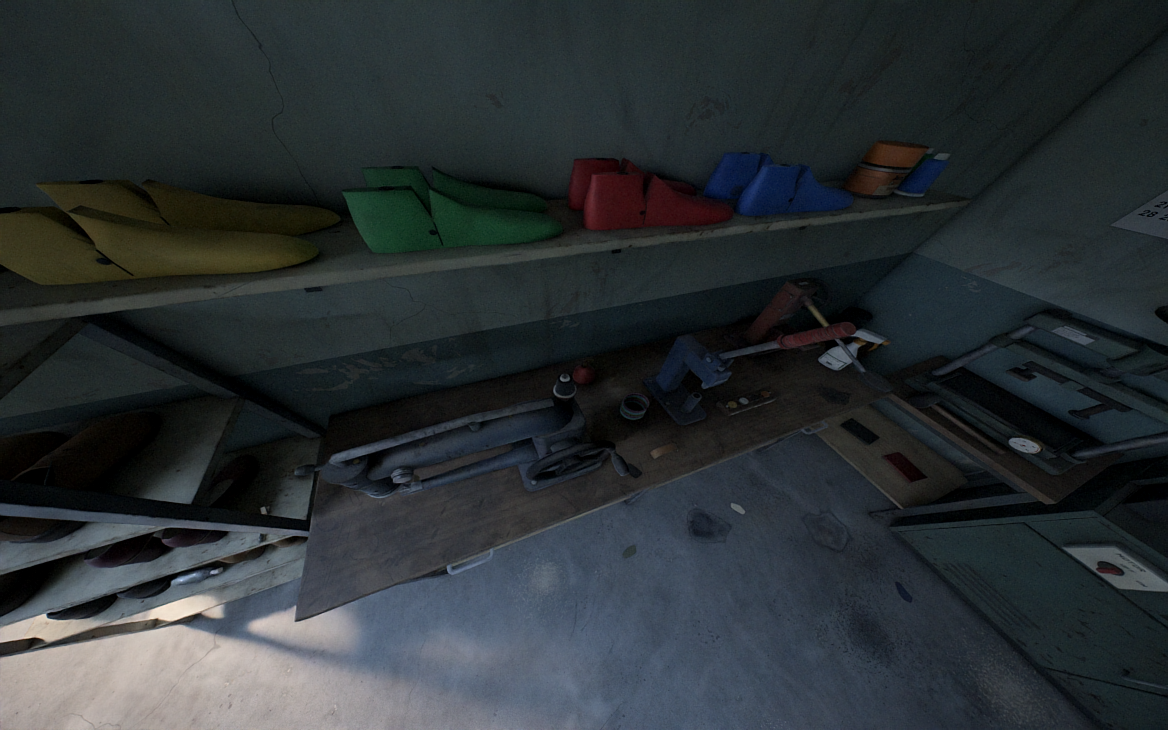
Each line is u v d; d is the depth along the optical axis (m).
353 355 0.759
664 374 0.969
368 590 0.616
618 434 0.907
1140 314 0.954
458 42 0.393
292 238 0.370
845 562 1.333
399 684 1.016
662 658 1.089
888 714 1.015
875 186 0.684
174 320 0.550
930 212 1.150
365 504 0.734
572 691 1.022
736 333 1.264
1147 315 0.945
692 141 0.607
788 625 1.170
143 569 0.679
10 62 0.302
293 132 0.408
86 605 0.795
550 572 1.259
